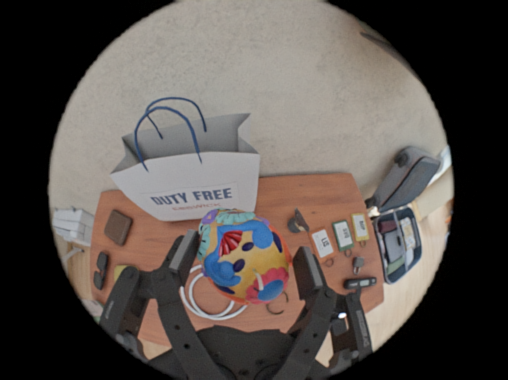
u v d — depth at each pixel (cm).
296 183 46.4
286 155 41.6
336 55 16.5
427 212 103.8
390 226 59.4
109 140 25.7
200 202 29.1
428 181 46.2
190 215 34.4
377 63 15.2
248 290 8.7
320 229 39.1
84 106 14.7
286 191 44.9
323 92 24.0
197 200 28.2
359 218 40.9
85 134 20.7
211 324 26.5
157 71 16.8
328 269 34.0
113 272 28.8
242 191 27.8
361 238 37.7
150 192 23.1
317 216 41.4
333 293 6.7
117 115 21.2
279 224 39.9
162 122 26.4
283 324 27.2
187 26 11.4
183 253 8.0
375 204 56.2
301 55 17.5
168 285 5.8
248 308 29.2
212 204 30.3
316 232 38.7
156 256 33.5
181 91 21.5
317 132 34.1
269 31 13.9
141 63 14.3
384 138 35.6
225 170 22.1
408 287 81.1
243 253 9.0
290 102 26.4
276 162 44.1
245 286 8.9
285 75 21.2
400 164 36.9
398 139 35.4
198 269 33.2
